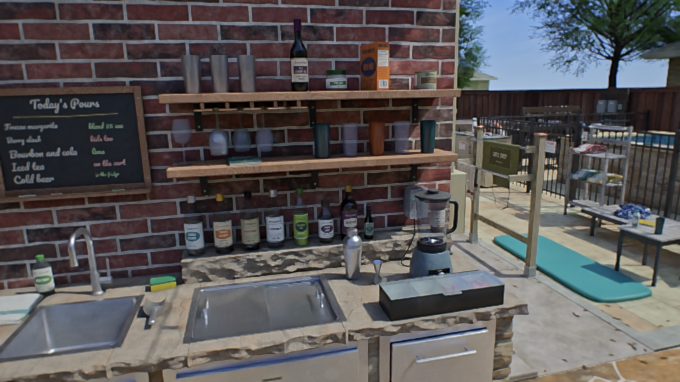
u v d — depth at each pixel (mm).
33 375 1271
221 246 1914
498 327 1689
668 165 6189
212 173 1736
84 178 1827
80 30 1722
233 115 1933
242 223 1932
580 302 3625
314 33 1942
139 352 1378
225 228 1903
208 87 1884
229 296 1776
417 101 2116
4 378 1253
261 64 1916
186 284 1882
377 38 2015
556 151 9691
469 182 4616
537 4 14423
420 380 1617
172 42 1815
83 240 1894
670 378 2631
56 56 1722
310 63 1966
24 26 1672
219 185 1984
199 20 1820
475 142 4907
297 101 1764
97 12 1724
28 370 1288
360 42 2002
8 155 1740
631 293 3668
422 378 1617
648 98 10122
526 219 6027
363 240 2077
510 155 4134
